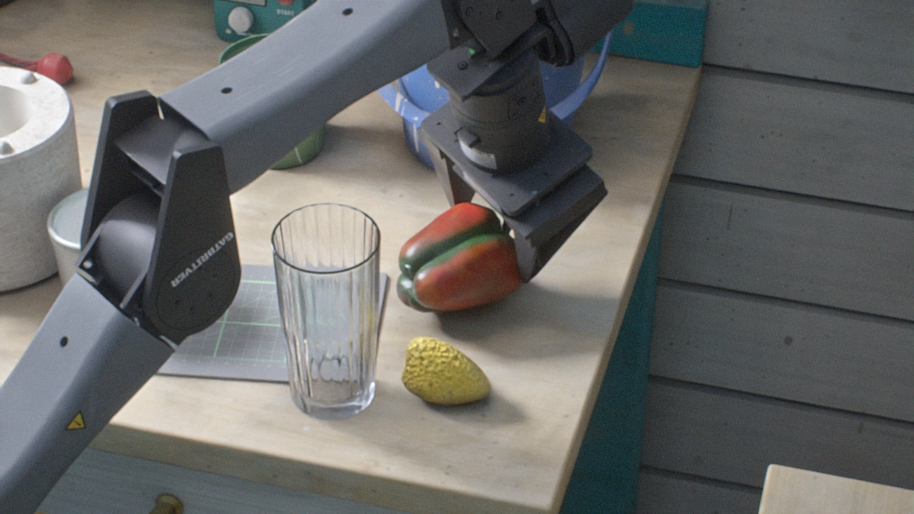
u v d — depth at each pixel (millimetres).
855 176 1749
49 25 1754
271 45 1152
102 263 1144
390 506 1289
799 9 1670
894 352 1845
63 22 1759
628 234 1501
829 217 1780
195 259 1120
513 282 1389
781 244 1811
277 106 1117
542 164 1312
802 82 1713
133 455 1328
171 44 1729
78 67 1695
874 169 1739
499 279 1380
